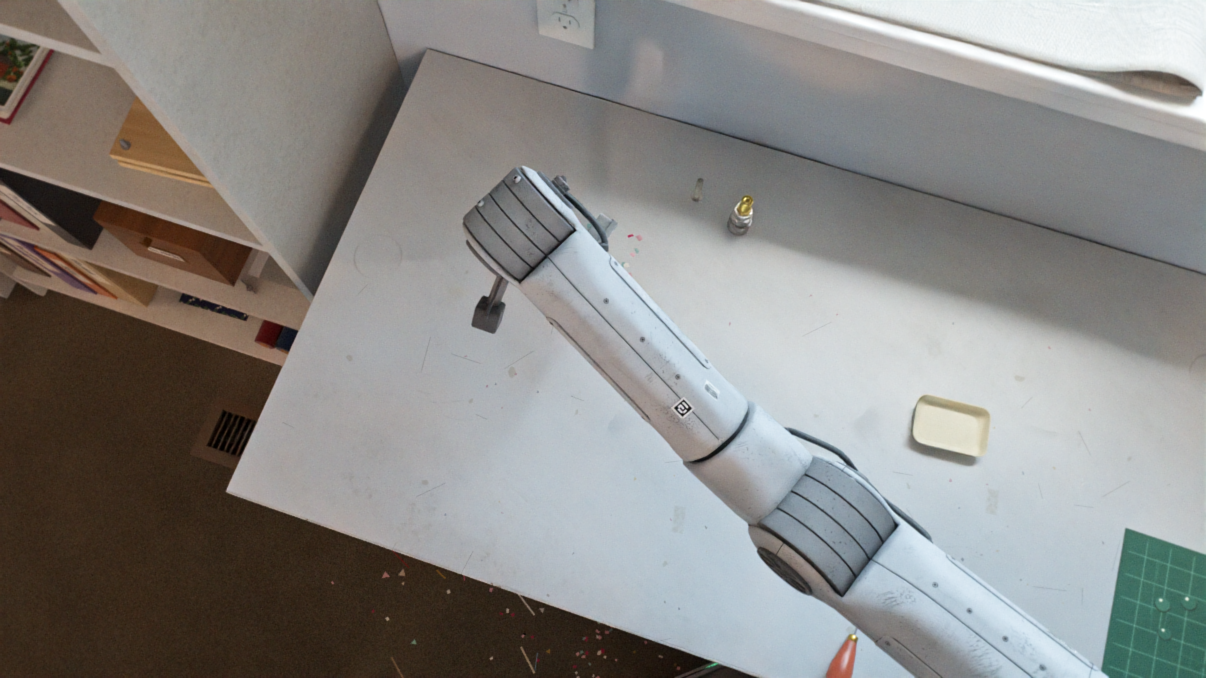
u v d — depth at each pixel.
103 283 1.784
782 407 1.057
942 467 1.037
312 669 1.778
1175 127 0.875
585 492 1.027
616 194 1.140
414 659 1.784
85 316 1.998
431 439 1.044
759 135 1.147
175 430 1.921
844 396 1.062
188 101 0.827
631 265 1.111
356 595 1.820
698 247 1.119
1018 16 0.871
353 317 1.089
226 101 0.886
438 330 1.085
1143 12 0.852
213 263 1.402
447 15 1.124
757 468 0.754
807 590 0.758
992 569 1.002
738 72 1.043
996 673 0.685
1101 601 0.992
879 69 0.961
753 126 1.133
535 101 1.181
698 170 1.151
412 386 1.064
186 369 1.962
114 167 1.127
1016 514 1.021
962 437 1.045
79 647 1.788
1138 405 1.060
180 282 1.488
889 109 1.017
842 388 1.065
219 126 0.888
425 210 1.133
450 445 1.042
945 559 0.740
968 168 1.070
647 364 0.739
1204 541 1.012
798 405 1.058
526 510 1.020
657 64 1.078
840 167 1.154
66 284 1.893
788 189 1.143
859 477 0.761
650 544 1.009
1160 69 0.825
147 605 1.813
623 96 1.164
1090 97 0.860
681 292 1.101
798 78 1.018
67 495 1.879
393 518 1.017
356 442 1.043
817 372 1.071
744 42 0.991
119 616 1.806
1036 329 1.088
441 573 1.834
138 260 1.499
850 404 1.059
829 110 1.053
